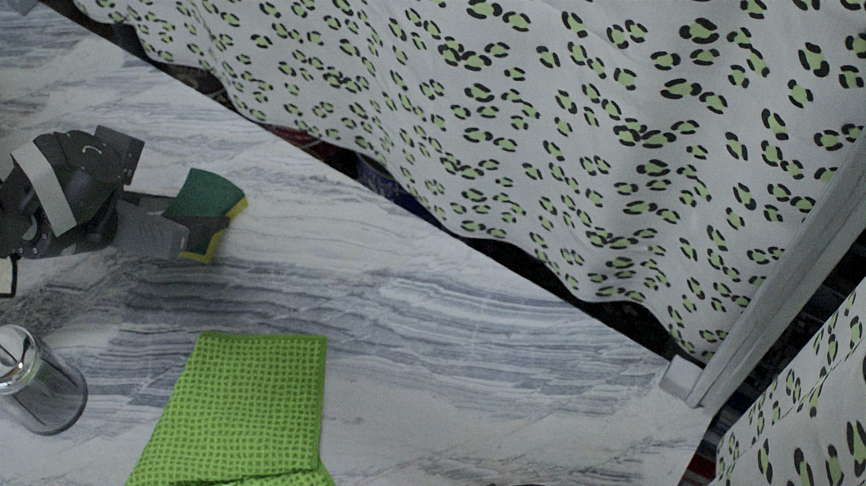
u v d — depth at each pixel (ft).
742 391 3.828
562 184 2.520
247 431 2.664
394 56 2.483
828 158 1.799
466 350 2.828
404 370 2.805
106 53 3.488
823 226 1.718
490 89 2.336
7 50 3.530
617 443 2.663
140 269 3.016
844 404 1.320
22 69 3.475
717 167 2.118
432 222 3.901
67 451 2.719
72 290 2.989
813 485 1.457
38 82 3.437
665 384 2.698
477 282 2.939
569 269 2.819
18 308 2.965
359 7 2.478
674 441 2.656
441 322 2.877
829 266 1.798
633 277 2.744
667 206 2.372
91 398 2.801
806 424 1.466
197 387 2.757
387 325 2.880
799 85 1.708
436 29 2.222
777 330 2.097
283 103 3.147
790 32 1.653
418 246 3.012
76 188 2.213
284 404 2.740
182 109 3.333
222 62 3.076
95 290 2.985
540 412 2.721
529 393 2.751
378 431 2.715
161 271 3.009
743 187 2.060
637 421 2.692
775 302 2.054
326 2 2.555
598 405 2.722
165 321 2.920
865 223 1.635
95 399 2.799
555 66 2.156
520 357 2.809
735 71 1.856
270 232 3.062
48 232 2.284
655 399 2.722
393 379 2.793
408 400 2.758
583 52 2.037
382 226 3.054
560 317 2.867
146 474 2.577
